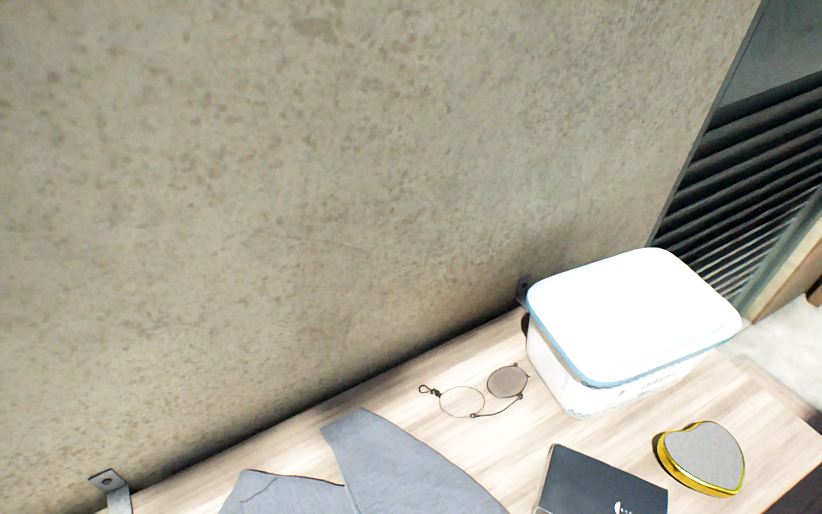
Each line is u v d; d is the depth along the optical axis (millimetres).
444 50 344
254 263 380
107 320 346
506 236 536
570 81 429
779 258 1397
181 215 323
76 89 249
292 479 463
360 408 515
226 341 420
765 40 638
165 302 361
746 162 857
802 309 1634
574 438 503
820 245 1328
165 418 443
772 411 522
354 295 468
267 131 316
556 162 495
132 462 460
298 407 544
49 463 406
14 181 261
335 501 447
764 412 521
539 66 399
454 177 433
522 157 463
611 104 480
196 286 366
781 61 694
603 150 524
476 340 592
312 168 351
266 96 301
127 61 252
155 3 242
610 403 493
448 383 550
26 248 286
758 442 498
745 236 1143
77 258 306
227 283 379
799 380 1444
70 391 369
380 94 340
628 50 442
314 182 360
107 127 267
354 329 503
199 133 294
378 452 475
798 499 1197
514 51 376
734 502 457
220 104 290
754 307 1562
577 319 485
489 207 487
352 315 486
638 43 443
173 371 411
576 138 487
